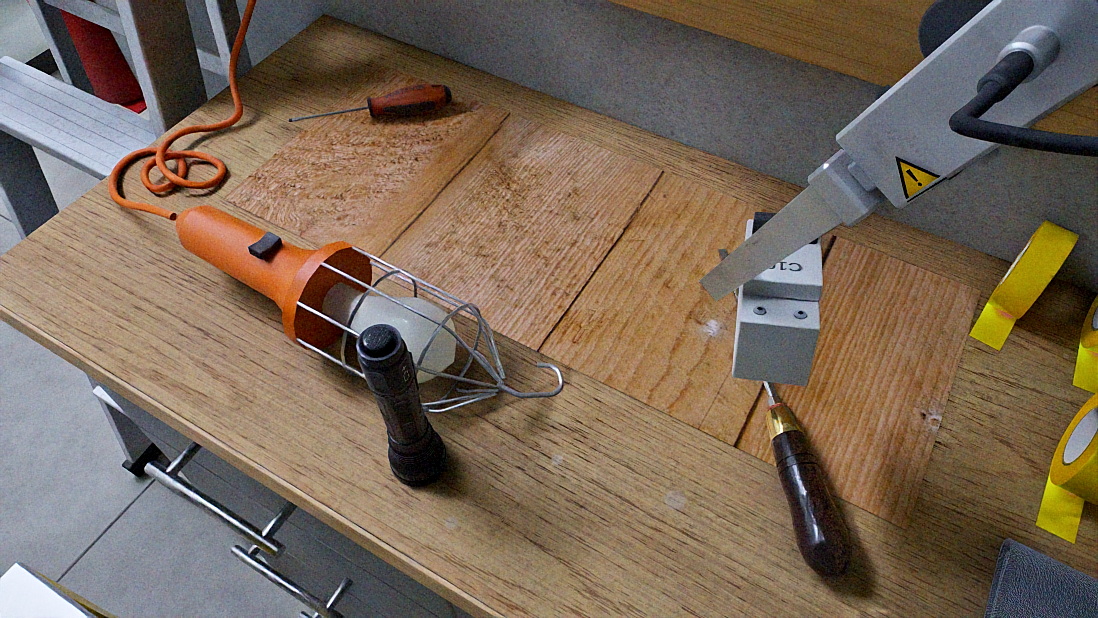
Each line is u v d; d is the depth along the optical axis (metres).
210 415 0.513
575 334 0.549
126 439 1.361
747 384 0.523
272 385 0.527
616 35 0.630
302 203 0.631
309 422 0.509
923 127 0.230
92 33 1.082
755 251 0.319
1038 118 0.205
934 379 0.525
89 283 0.583
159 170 0.658
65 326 0.559
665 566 0.450
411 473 0.467
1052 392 0.519
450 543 0.459
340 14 0.791
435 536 0.462
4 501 1.407
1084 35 0.186
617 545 0.458
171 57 0.693
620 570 0.449
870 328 0.551
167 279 0.585
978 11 0.220
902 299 0.566
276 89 0.725
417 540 0.460
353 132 0.684
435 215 0.622
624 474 0.485
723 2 0.545
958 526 0.463
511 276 0.582
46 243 0.608
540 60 0.694
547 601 0.438
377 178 0.648
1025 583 0.428
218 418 0.512
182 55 0.702
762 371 0.358
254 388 0.526
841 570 0.425
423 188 0.641
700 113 0.643
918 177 0.240
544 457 0.493
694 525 0.465
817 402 0.514
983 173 0.550
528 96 0.716
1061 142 0.169
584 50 0.659
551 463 0.490
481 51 0.725
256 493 0.704
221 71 0.819
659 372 0.530
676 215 0.620
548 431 0.504
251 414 0.513
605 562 0.452
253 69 0.744
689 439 0.500
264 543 0.602
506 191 0.638
